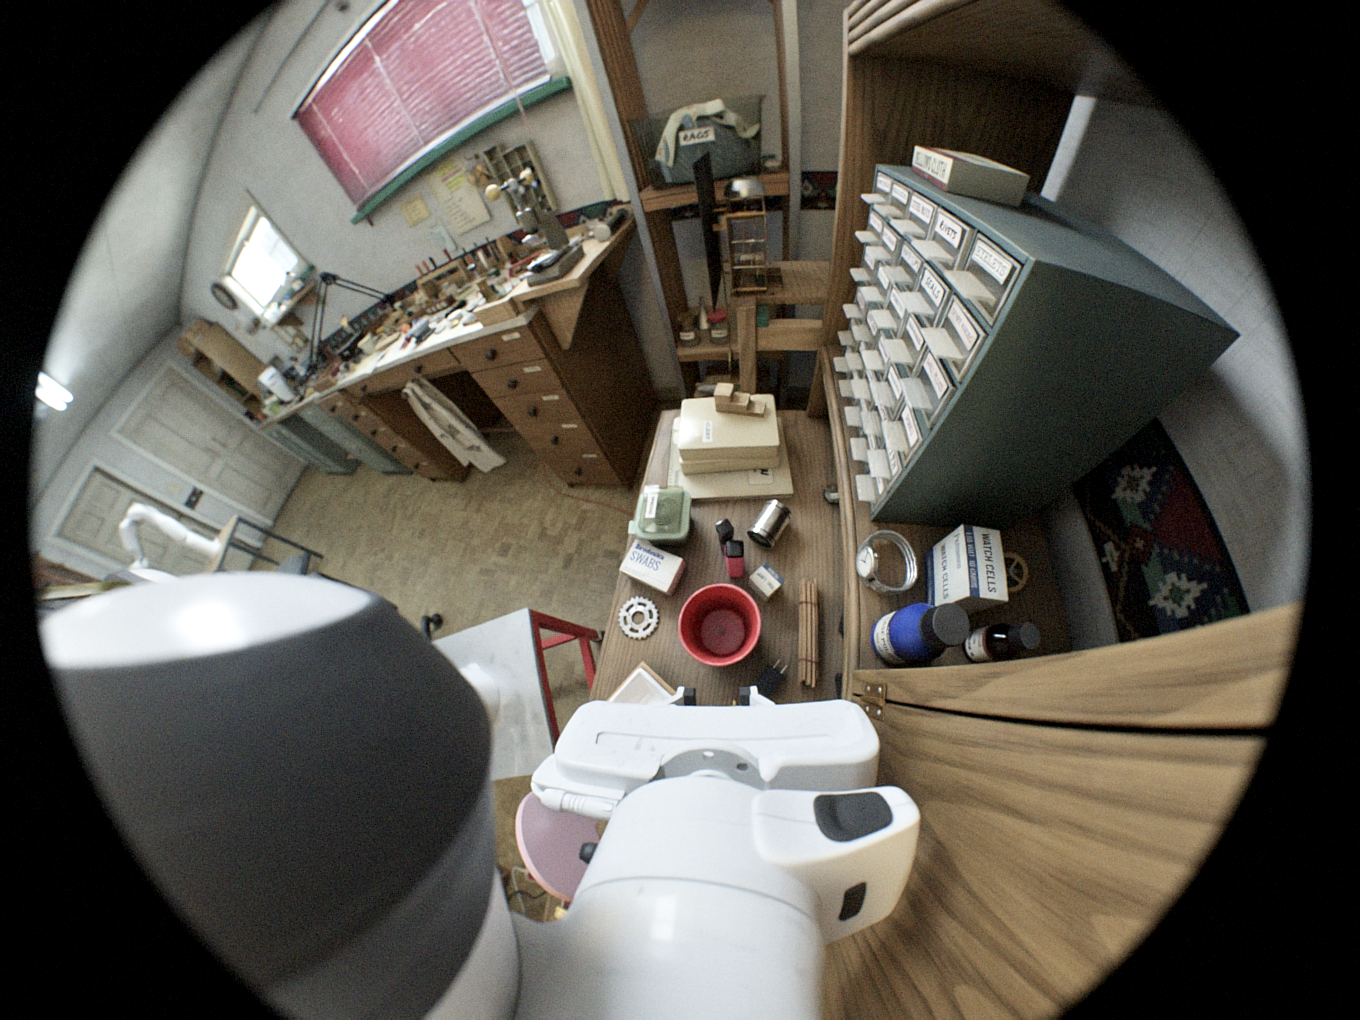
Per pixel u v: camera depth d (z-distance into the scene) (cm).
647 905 5.2
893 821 7.3
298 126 42.2
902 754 13.4
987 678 8.9
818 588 46.4
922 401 20.6
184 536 86.7
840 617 43.4
